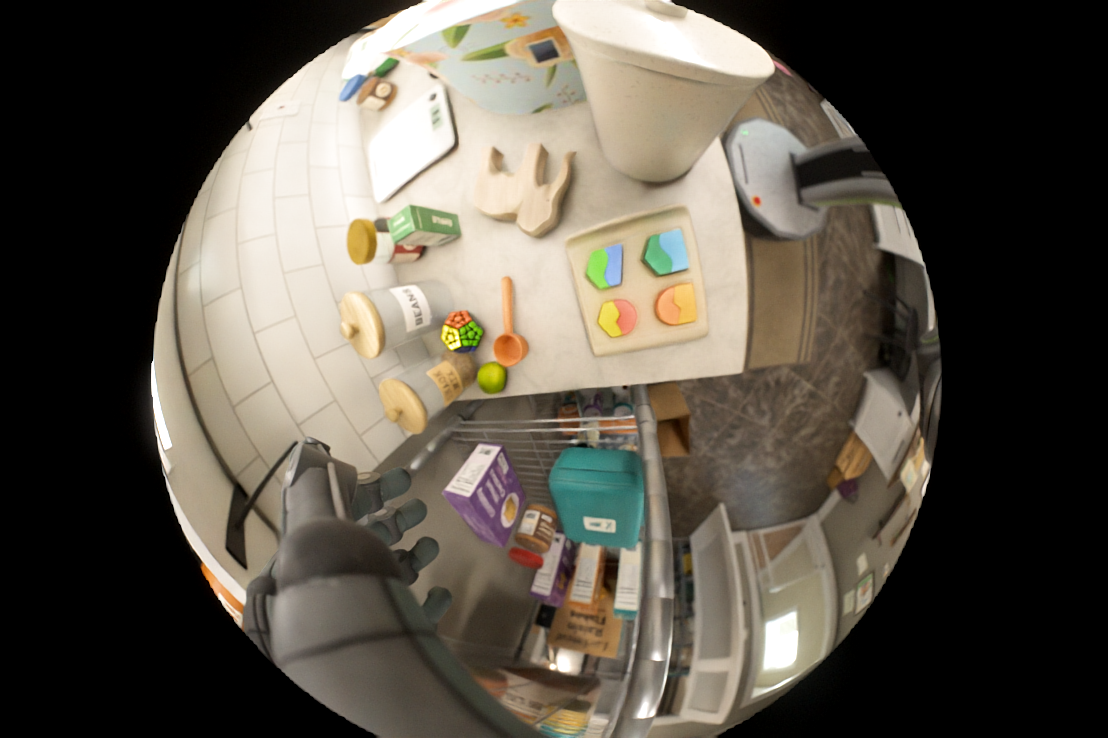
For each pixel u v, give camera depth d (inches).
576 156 8.38
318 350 9.64
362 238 8.86
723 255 8.58
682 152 4.80
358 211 11.21
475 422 17.95
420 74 5.65
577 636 14.71
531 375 15.81
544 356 14.71
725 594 37.58
